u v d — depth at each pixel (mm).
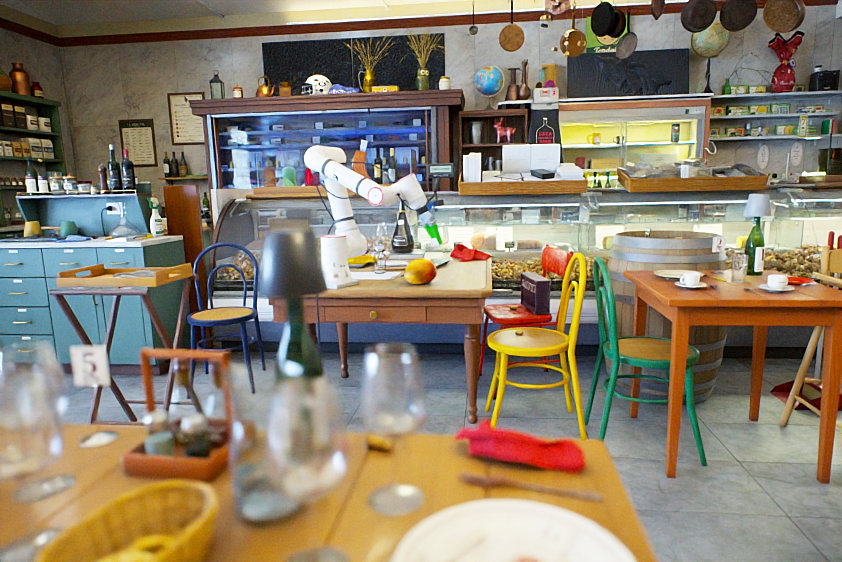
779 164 5821
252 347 4121
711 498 2090
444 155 5553
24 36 5978
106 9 6082
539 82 5616
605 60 5637
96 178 6697
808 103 5690
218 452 854
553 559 635
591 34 5749
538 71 5928
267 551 671
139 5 5997
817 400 2859
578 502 760
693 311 2116
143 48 6360
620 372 3085
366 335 3921
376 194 2319
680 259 2811
